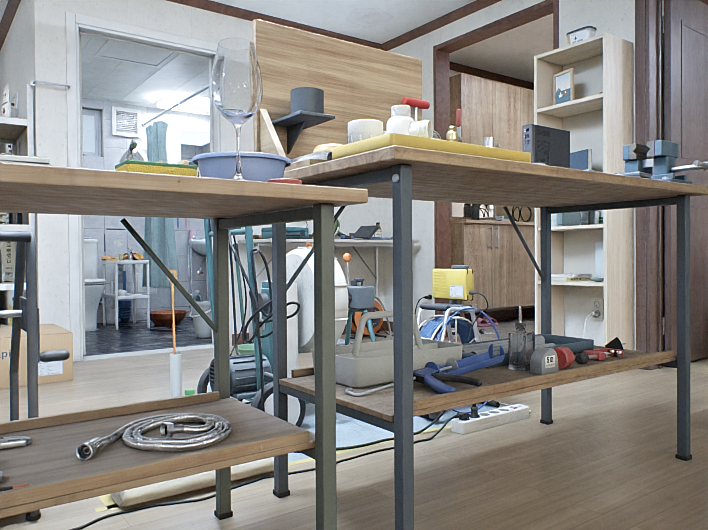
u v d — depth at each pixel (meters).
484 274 5.107
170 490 1.491
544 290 2.157
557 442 1.950
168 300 6.029
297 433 1.046
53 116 3.490
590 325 3.428
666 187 1.621
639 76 3.165
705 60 3.431
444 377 1.393
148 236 5.733
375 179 1.189
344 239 4.091
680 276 1.772
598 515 1.402
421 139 1.137
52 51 3.485
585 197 1.821
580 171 1.392
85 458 0.975
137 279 5.843
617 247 3.114
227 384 1.404
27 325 1.378
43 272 3.464
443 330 2.272
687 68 3.292
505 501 1.486
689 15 3.304
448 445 1.928
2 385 2.828
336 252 4.654
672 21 3.182
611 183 1.470
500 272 5.226
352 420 2.230
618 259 3.120
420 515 1.410
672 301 3.196
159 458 0.979
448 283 2.395
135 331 4.998
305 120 1.491
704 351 3.440
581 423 2.167
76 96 3.558
